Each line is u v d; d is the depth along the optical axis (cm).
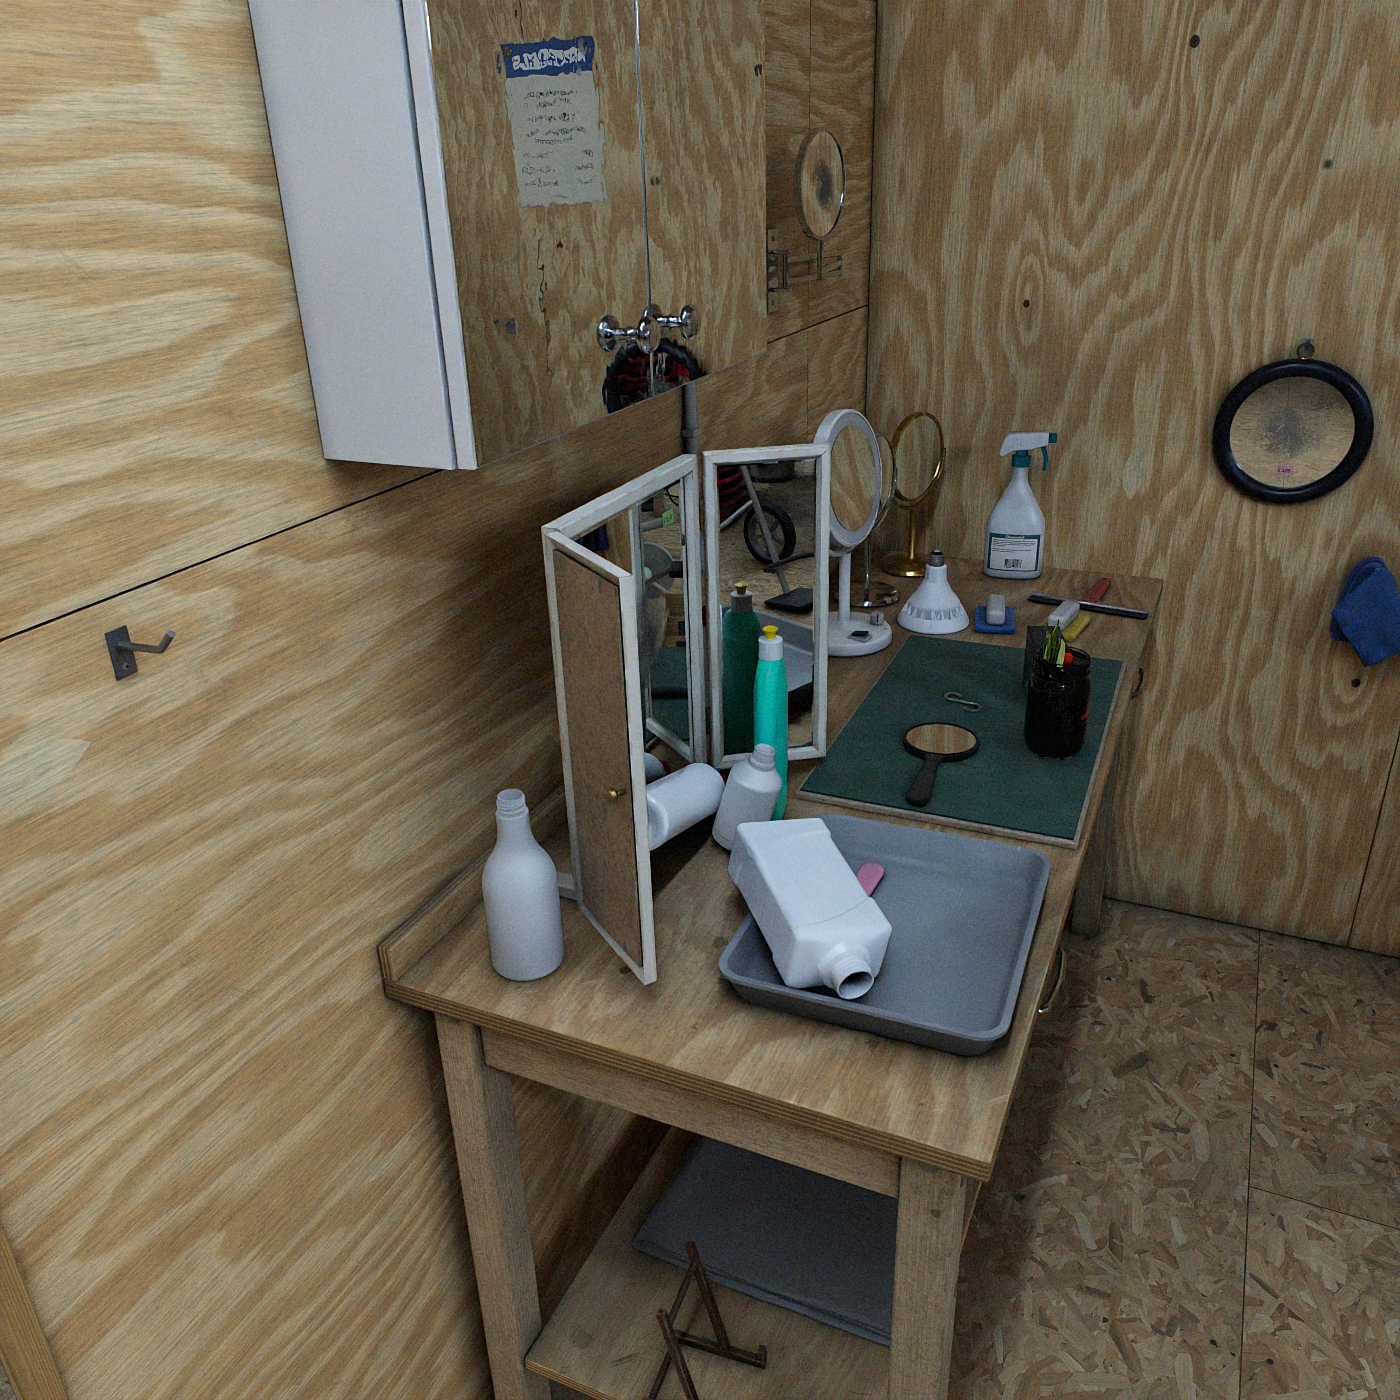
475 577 120.3
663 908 125.3
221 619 90.4
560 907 126.0
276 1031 103.2
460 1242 137.8
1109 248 204.2
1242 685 224.2
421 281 87.0
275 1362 109.9
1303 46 181.9
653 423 151.2
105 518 79.8
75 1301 87.4
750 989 108.6
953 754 150.3
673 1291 146.6
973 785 145.1
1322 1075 204.5
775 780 130.8
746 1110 107.1
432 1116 128.2
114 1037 87.1
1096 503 222.2
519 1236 133.5
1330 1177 184.4
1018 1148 191.6
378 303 89.4
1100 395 214.3
